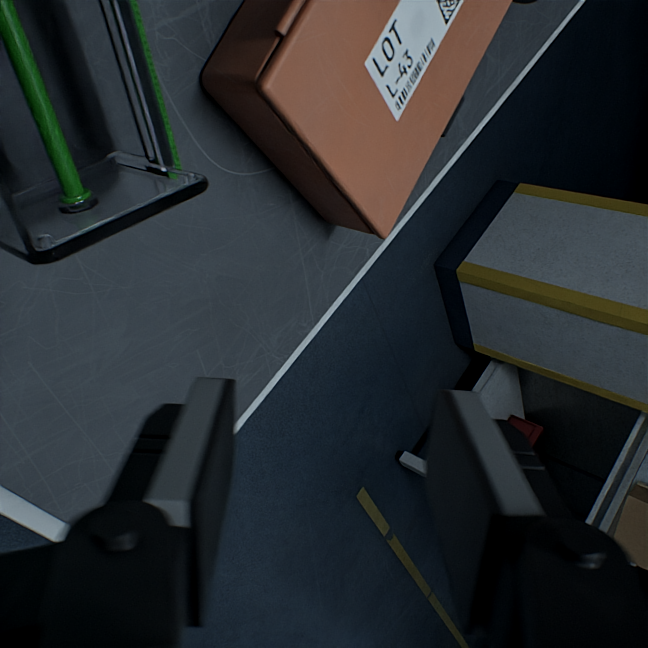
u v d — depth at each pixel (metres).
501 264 2.164
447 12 0.350
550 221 2.217
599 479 3.283
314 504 2.175
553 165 2.849
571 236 2.140
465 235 2.310
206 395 0.099
